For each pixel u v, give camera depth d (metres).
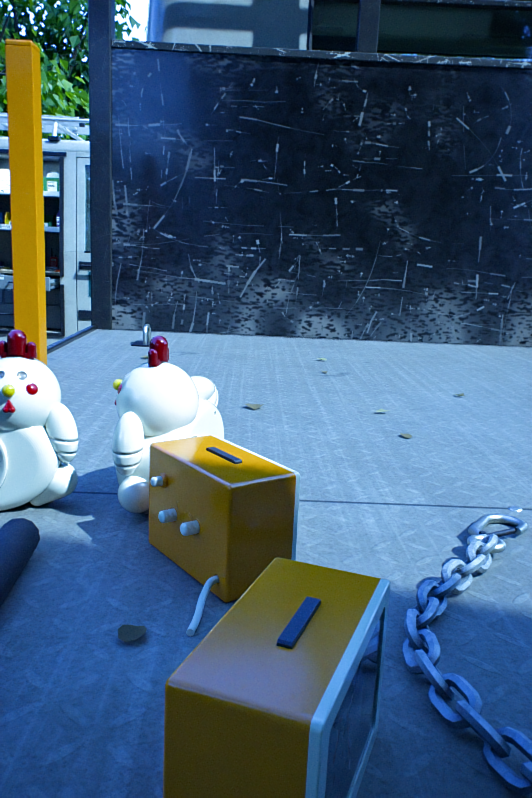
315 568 0.387
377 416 1.187
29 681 0.433
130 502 0.665
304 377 1.525
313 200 2.145
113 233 2.157
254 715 0.269
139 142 2.103
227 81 2.071
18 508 0.709
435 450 0.993
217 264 2.181
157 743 0.384
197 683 0.281
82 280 5.400
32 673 0.441
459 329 2.235
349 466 0.900
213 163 2.119
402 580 0.590
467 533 0.698
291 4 2.192
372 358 1.852
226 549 0.528
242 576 0.539
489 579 0.600
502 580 0.599
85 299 5.430
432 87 2.083
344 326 2.227
